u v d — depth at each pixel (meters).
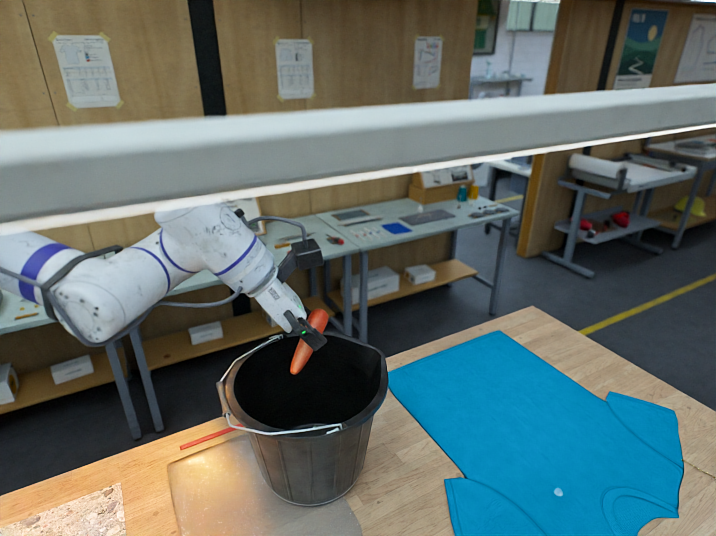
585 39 3.471
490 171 6.292
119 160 0.286
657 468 1.056
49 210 0.278
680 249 4.403
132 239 2.426
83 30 1.983
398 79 2.826
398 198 3.192
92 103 2.102
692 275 3.911
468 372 1.359
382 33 2.657
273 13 2.329
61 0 1.909
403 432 1.155
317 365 1.106
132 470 1.050
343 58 2.602
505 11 6.039
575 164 3.772
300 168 0.348
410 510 0.963
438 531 0.922
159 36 2.128
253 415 1.017
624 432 1.152
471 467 1.058
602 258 4.213
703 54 4.283
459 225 2.744
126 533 0.916
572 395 1.274
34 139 0.298
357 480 1.028
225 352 2.918
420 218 2.822
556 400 1.254
